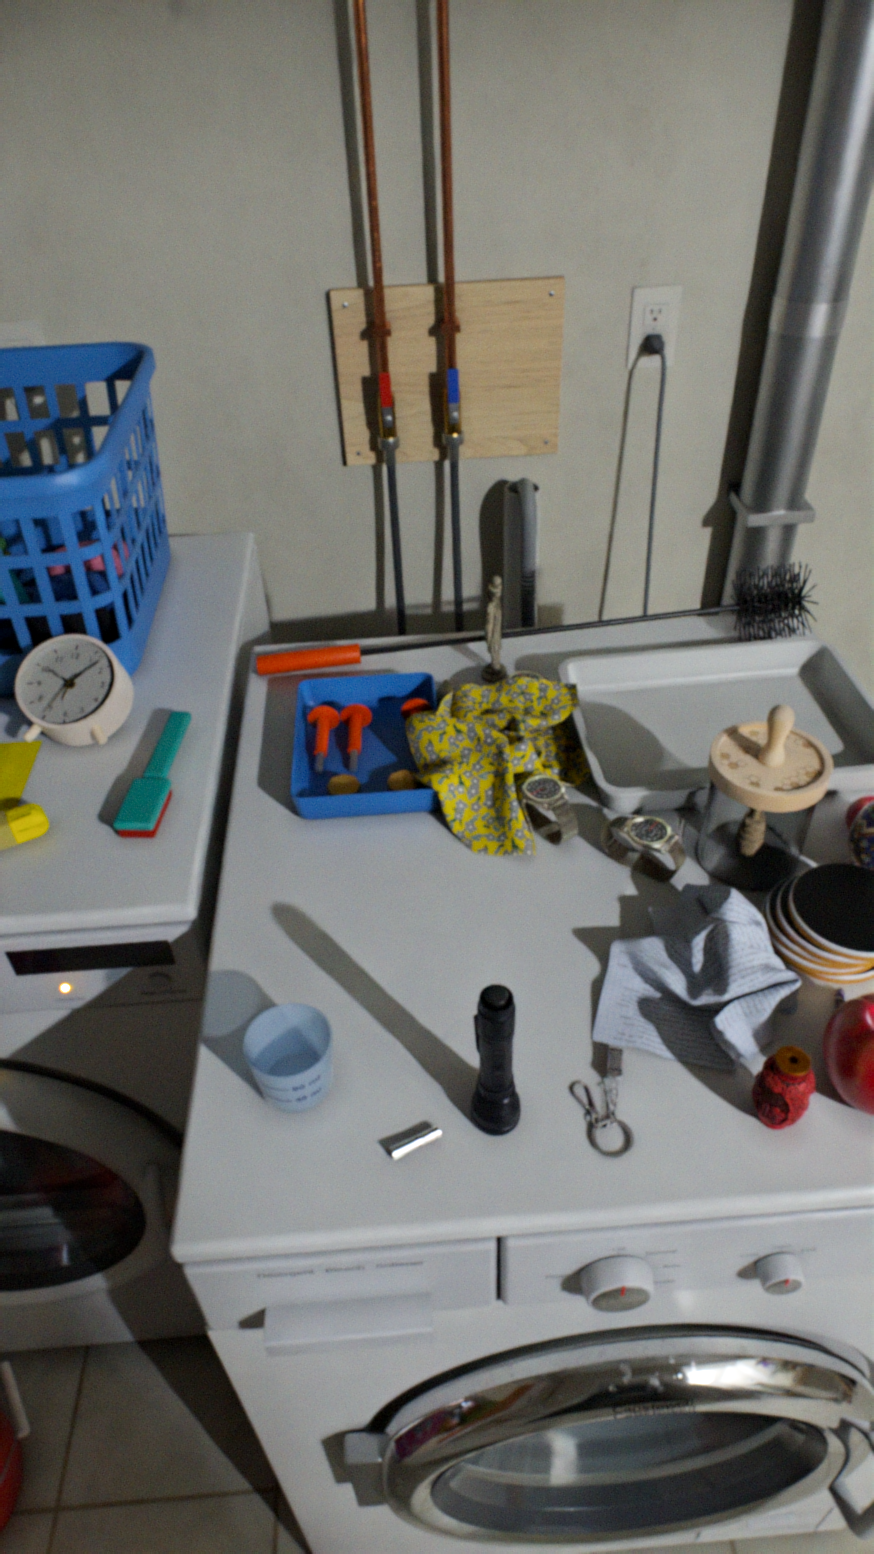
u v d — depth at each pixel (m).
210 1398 1.472
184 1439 1.433
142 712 1.120
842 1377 0.843
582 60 1.278
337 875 0.917
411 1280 0.708
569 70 1.284
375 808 0.964
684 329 1.505
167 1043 1.026
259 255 1.400
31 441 1.323
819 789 0.810
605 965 0.828
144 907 0.896
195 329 1.457
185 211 1.358
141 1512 1.368
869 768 0.945
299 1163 0.704
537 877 0.907
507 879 0.906
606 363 1.530
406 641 1.213
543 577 1.765
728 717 1.072
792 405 1.483
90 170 1.320
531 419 1.560
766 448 1.538
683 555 1.756
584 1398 0.787
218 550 1.409
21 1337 1.479
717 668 1.120
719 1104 0.728
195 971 0.948
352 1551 1.201
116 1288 1.388
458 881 0.906
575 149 1.342
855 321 1.514
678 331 1.506
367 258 1.411
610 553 1.743
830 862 0.909
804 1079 0.674
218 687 1.152
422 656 1.187
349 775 0.991
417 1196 0.683
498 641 1.117
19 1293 1.279
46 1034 1.003
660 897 0.883
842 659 1.083
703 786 0.934
